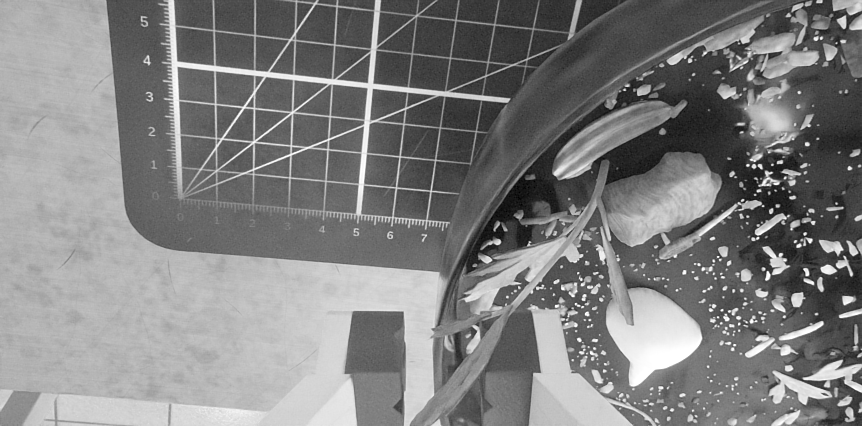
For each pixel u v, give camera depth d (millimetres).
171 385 258
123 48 197
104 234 228
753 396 192
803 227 168
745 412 194
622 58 134
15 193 221
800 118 155
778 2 124
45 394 1073
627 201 156
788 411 194
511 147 145
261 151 212
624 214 155
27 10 196
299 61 200
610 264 130
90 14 196
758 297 177
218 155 213
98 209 224
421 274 239
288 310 244
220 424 1496
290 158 214
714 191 158
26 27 198
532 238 167
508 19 196
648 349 168
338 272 238
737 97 152
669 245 160
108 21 194
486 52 200
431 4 194
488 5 194
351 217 224
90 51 201
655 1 150
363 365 132
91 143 214
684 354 177
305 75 202
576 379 129
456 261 147
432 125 210
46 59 202
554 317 141
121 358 251
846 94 153
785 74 150
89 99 207
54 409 1460
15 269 233
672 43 127
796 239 169
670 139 156
